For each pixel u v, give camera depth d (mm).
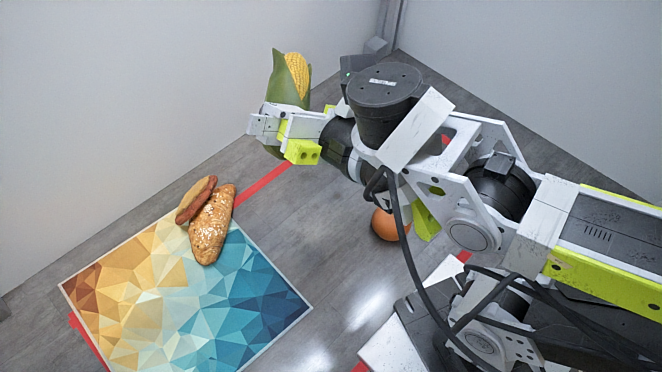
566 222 341
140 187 740
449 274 691
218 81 720
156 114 668
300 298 677
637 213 336
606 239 326
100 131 615
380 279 700
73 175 628
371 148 385
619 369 379
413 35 957
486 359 513
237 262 707
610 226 333
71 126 578
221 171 808
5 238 611
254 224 749
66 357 624
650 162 750
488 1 789
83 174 639
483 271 420
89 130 601
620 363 373
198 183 739
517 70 827
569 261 325
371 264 713
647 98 695
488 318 451
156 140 701
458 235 374
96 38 531
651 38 644
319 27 823
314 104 907
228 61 709
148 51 592
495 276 407
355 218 760
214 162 819
